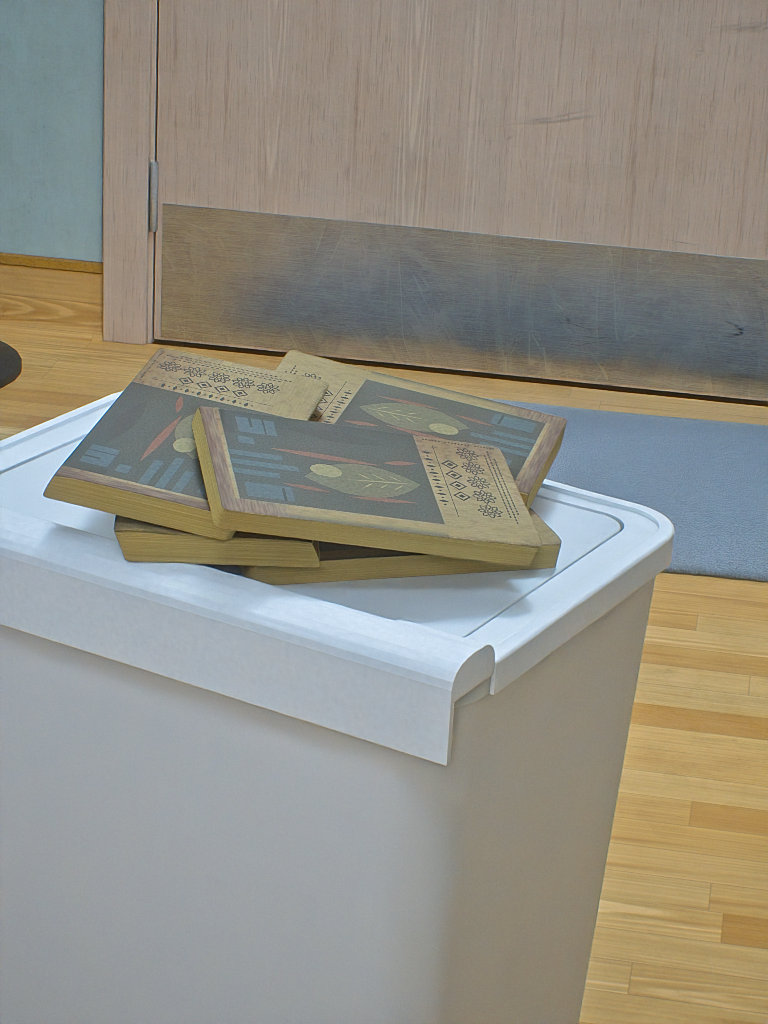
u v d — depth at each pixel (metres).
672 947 2.078
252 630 1.266
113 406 1.388
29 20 3.407
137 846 1.376
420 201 3.403
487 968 1.381
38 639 1.361
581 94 3.312
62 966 1.444
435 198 3.398
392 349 3.486
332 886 1.309
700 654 2.636
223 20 3.361
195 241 3.480
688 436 3.269
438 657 1.221
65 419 1.557
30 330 3.560
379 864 1.286
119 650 1.318
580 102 3.316
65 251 3.519
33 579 1.335
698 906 2.143
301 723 1.281
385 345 3.486
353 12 3.326
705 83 3.278
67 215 3.499
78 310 3.546
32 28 3.411
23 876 1.435
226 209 3.455
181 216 3.470
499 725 1.295
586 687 1.391
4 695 1.391
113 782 1.369
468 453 1.388
